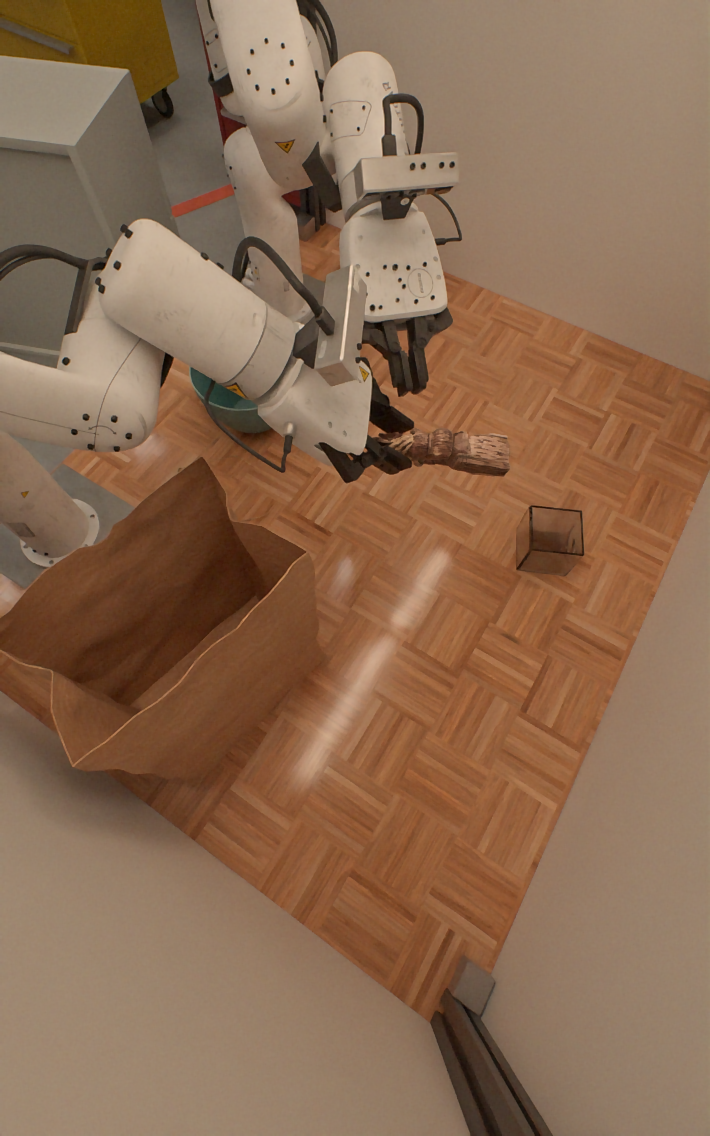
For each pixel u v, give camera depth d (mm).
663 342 1030
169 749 560
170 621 718
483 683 804
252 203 880
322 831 724
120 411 398
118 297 371
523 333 1094
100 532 898
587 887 544
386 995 628
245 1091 280
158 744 529
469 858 710
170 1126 225
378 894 694
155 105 2662
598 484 945
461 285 1152
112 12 2180
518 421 1003
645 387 1034
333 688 803
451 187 492
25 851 371
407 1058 480
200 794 744
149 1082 241
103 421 399
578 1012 442
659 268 933
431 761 760
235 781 751
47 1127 187
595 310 1053
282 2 473
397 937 675
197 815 733
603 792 634
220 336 407
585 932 501
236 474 959
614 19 726
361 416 514
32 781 517
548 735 773
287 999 428
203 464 559
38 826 426
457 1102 460
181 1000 323
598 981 439
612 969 430
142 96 2451
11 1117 182
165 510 561
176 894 486
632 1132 324
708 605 639
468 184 998
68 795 549
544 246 1011
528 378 1045
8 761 526
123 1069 238
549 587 867
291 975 484
